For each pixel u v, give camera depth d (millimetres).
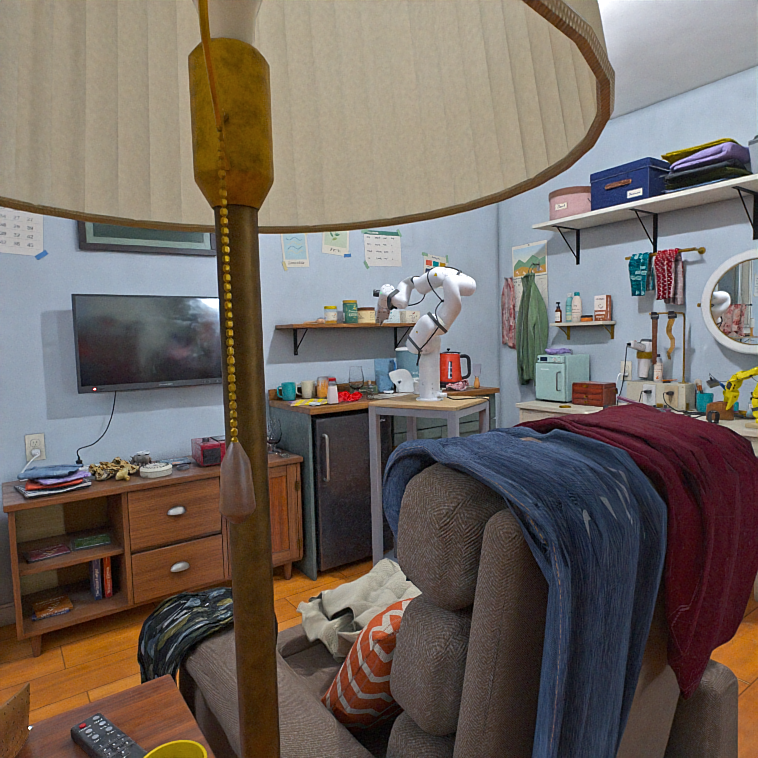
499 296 4016
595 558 565
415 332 2416
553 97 309
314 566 2668
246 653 300
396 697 726
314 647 1291
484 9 351
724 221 2765
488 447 724
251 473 269
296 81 446
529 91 331
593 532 568
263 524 299
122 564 2271
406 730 746
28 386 2342
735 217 2723
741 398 2754
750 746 1545
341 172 458
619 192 2922
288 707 824
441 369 3430
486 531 579
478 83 371
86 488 2157
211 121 269
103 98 399
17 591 1993
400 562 682
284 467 2598
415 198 435
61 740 812
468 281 2385
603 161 3279
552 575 539
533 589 592
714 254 2813
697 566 712
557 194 3214
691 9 2130
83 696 1841
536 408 3224
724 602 773
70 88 382
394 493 775
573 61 269
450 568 634
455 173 408
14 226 2286
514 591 575
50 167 384
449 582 638
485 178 384
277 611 2383
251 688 301
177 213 450
